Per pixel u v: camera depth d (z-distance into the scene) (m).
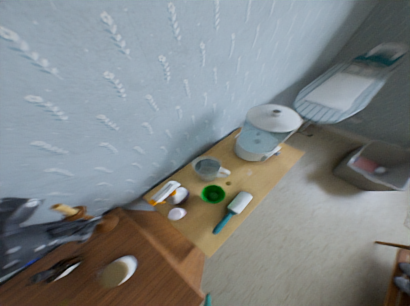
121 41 0.194
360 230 1.128
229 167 0.641
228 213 0.494
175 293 0.355
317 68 1.119
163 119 0.358
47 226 0.250
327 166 1.491
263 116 0.444
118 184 0.425
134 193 0.535
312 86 0.874
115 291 0.360
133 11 0.181
